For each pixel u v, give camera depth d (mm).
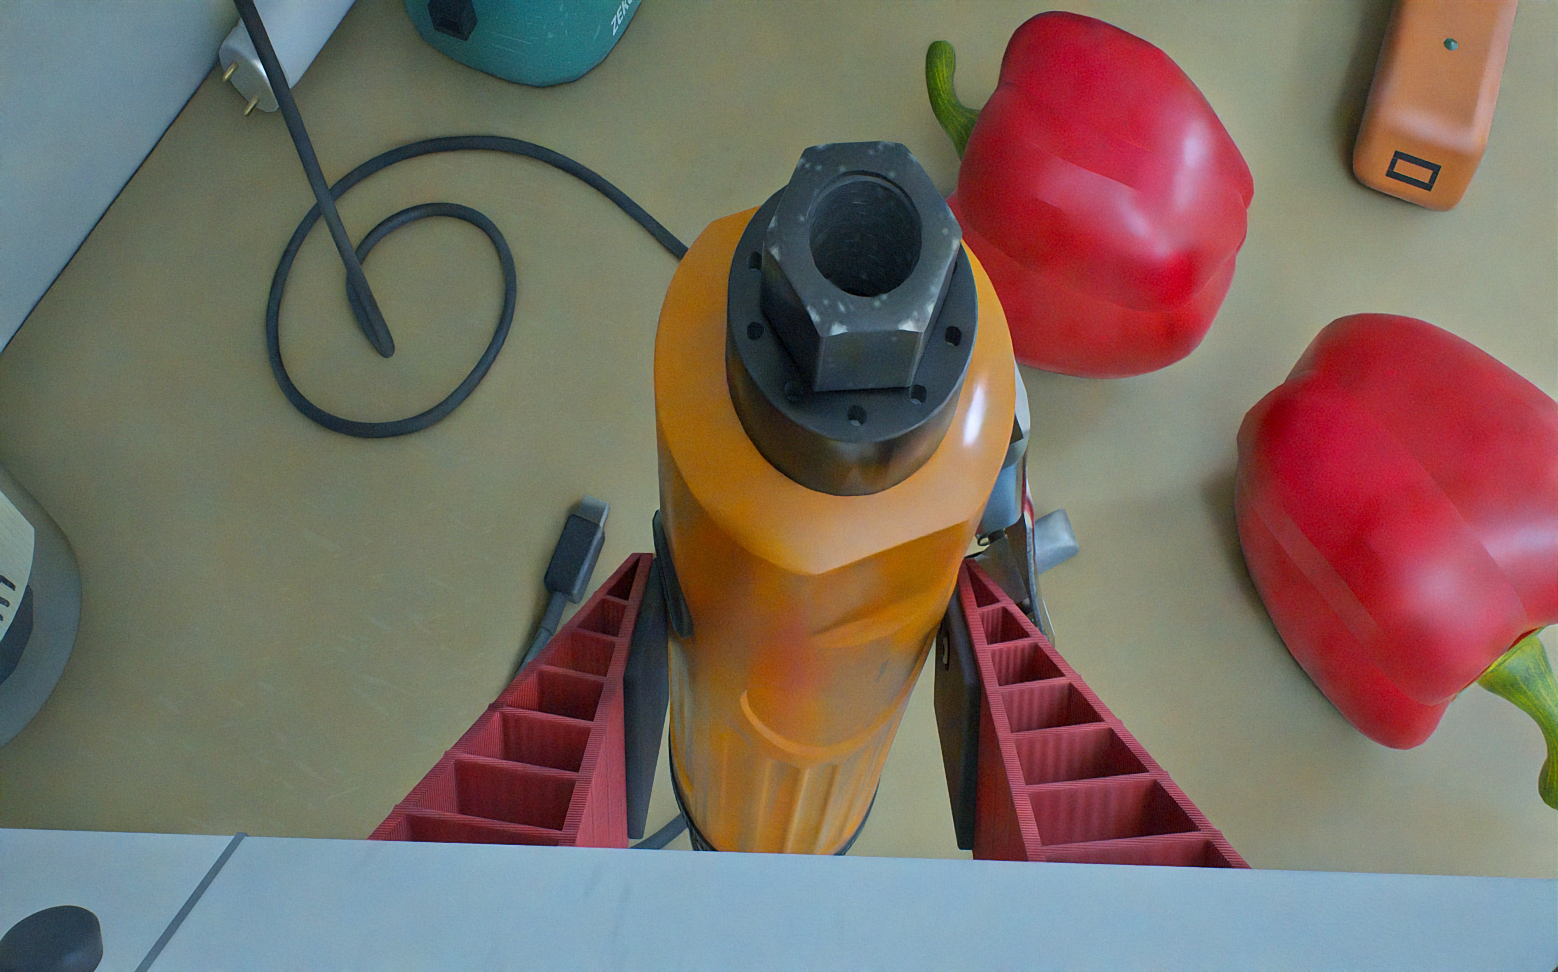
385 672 387
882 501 134
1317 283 410
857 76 465
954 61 408
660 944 81
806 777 187
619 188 454
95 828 375
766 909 84
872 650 149
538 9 447
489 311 438
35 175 445
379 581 400
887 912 84
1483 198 417
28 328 455
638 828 158
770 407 127
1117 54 358
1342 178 426
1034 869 87
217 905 85
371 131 477
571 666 162
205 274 457
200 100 493
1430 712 319
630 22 487
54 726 390
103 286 459
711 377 139
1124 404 399
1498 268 406
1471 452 302
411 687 384
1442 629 300
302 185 470
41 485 427
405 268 449
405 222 456
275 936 82
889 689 170
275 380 435
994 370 140
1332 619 323
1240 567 373
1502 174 420
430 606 394
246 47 466
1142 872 87
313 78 491
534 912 84
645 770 160
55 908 82
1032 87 361
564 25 453
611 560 395
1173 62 363
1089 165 347
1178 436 393
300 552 407
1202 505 382
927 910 84
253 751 380
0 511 363
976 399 138
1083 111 353
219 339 445
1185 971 78
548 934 82
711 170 454
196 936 82
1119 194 344
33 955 78
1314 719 353
